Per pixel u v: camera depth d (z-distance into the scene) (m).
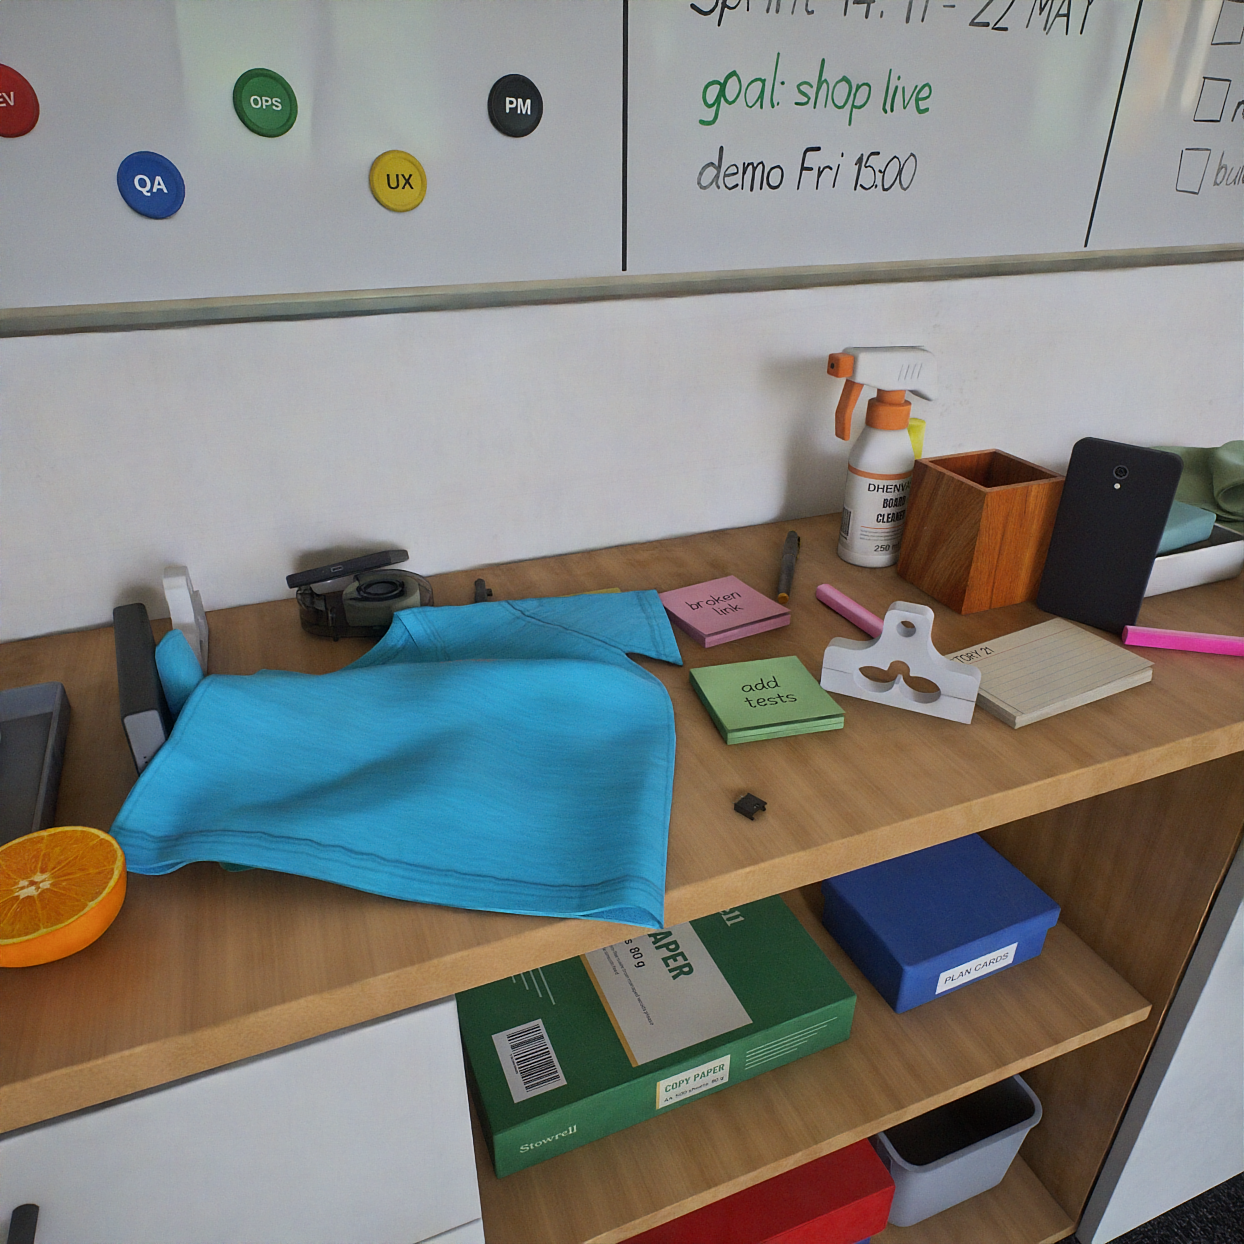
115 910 0.409
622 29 0.632
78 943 0.395
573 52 0.627
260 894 0.445
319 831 0.451
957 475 0.685
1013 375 0.913
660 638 0.651
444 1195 0.487
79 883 0.407
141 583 0.690
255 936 0.422
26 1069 0.362
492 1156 0.649
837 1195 0.807
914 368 0.714
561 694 0.564
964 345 0.875
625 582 0.751
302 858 0.440
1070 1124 0.904
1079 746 0.553
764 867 0.465
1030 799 0.526
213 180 0.583
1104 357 0.948
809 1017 0.715
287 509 0.706
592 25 0.624
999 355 0.896
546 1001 0.723
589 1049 0.685
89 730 0.565
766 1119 0.692
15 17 0.515
